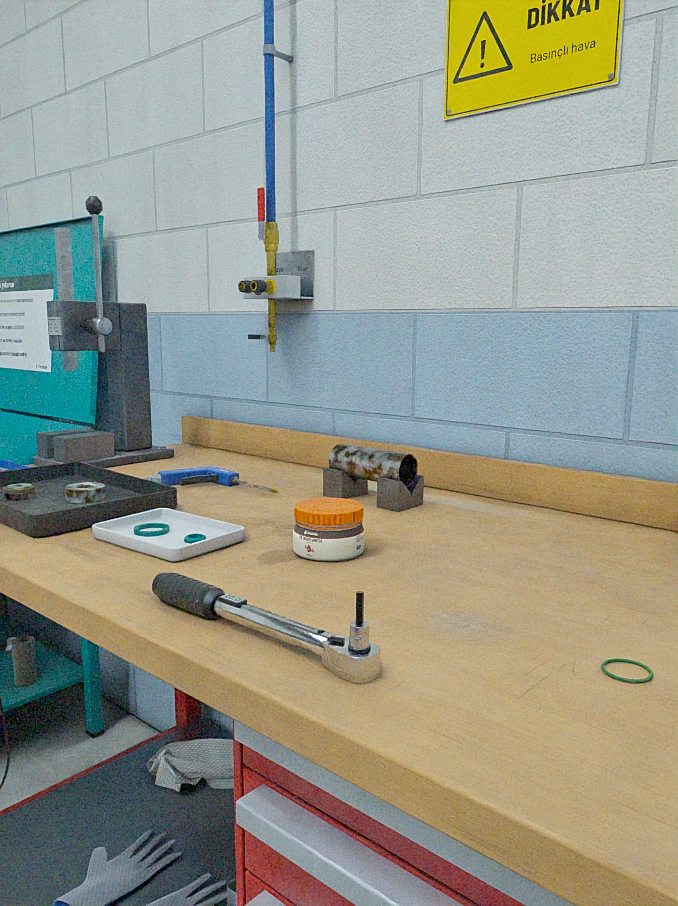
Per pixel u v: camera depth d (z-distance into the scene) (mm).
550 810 447
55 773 1922
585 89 1075
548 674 622
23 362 2195
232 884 1278
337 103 1387
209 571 876
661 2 997
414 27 1255
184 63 1660
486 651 665
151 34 1724
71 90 1980
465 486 1289
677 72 995
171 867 1361
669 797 460
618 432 1116
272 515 1137
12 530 1045
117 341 1525
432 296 1304
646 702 576
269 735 589
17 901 1278
